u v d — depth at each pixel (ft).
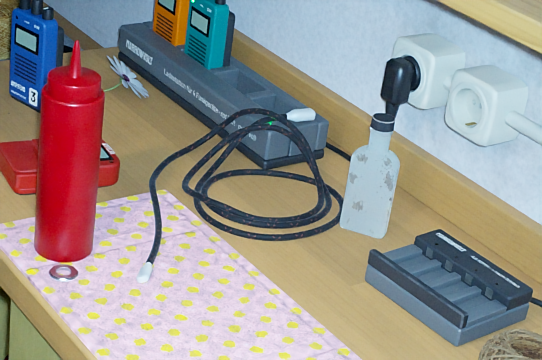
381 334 3.592
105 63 5.123
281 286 3.754
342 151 4.620
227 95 4.566
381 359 3.480
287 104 4.594
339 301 3.722
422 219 4.262
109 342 3.358
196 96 4.679
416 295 3.647
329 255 3.959
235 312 3.570
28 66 4.565
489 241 4.121
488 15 3.137
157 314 3.508
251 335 3.477
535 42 3.024
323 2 4.731
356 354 3.485
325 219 4.170
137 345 3.363
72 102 3.445
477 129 3.940
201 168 4.386
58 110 3.448
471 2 3.178
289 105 4.585
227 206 4.074
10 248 3.719
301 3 4.845
